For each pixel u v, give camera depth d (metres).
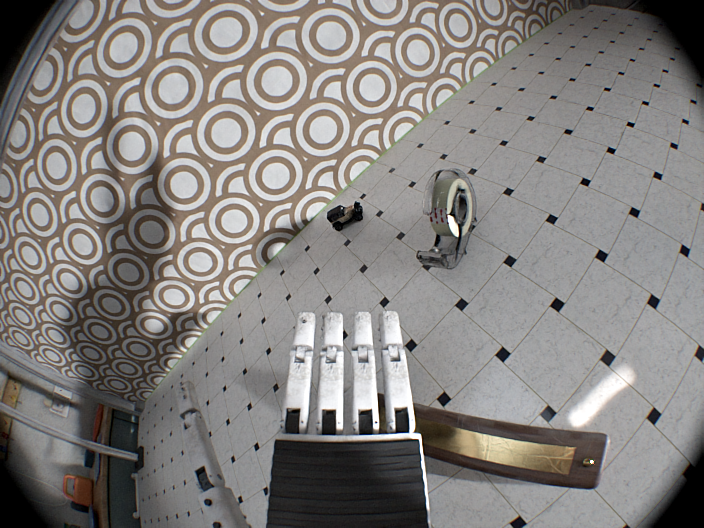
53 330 0.377
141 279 0.413
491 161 0.291
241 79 0.299
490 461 0.136
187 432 0.133
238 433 0.324
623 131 0.184
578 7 0.299
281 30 0.274
